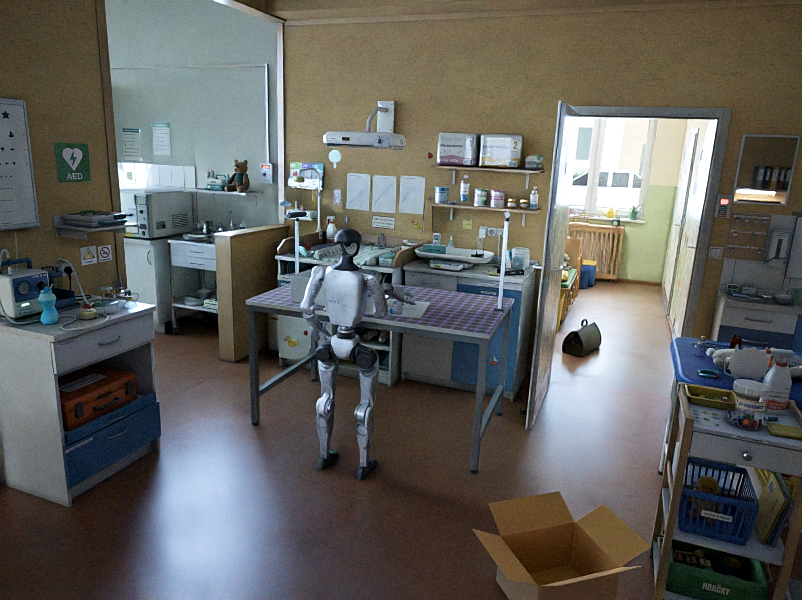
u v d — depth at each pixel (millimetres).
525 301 4069
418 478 3085
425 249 4293
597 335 5300
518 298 3900
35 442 2705
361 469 3050
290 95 4830
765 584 2100
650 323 6246
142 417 3059
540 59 4062
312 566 2402
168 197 5113
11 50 2701
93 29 3083
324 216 4959
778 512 2061
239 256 4514
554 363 4903
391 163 4633
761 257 3810
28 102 2807
